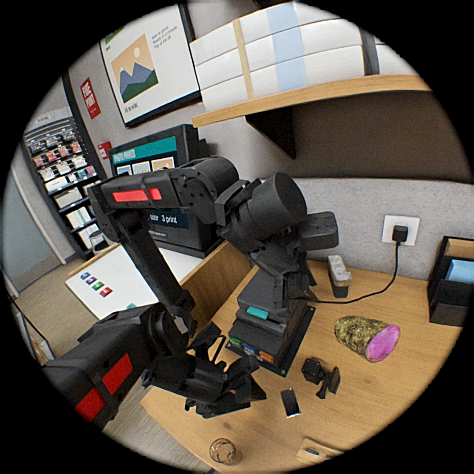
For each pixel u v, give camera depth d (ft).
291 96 0.999
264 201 0.732
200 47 1.136
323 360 1.455
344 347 1.497
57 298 8.067
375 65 1.257
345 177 1.793
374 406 1.102
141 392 4.221
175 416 1.310
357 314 1.708
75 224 10.035
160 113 2.604
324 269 2.269
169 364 0.841
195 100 2.226
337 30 0.772
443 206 1.430
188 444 1.137
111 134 3.475
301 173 2.029
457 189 1.308
